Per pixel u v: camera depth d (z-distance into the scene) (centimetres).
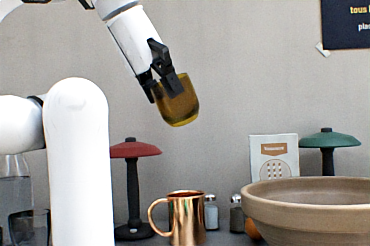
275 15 94.5
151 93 71.4
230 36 94.8
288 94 94.6
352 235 49.2
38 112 59.8
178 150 95.5
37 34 96.2
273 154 81.3
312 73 94.4
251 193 67.9
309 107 94.5
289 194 74.0
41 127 59.9
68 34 95.9
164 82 63.2
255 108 94.9
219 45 94.9
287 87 94.6
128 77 95.7
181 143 95.5
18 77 96.4
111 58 95.7
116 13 65.1
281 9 94.4
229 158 95.2
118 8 61.5
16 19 96.3
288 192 74.4
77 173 54.1
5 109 53.1
